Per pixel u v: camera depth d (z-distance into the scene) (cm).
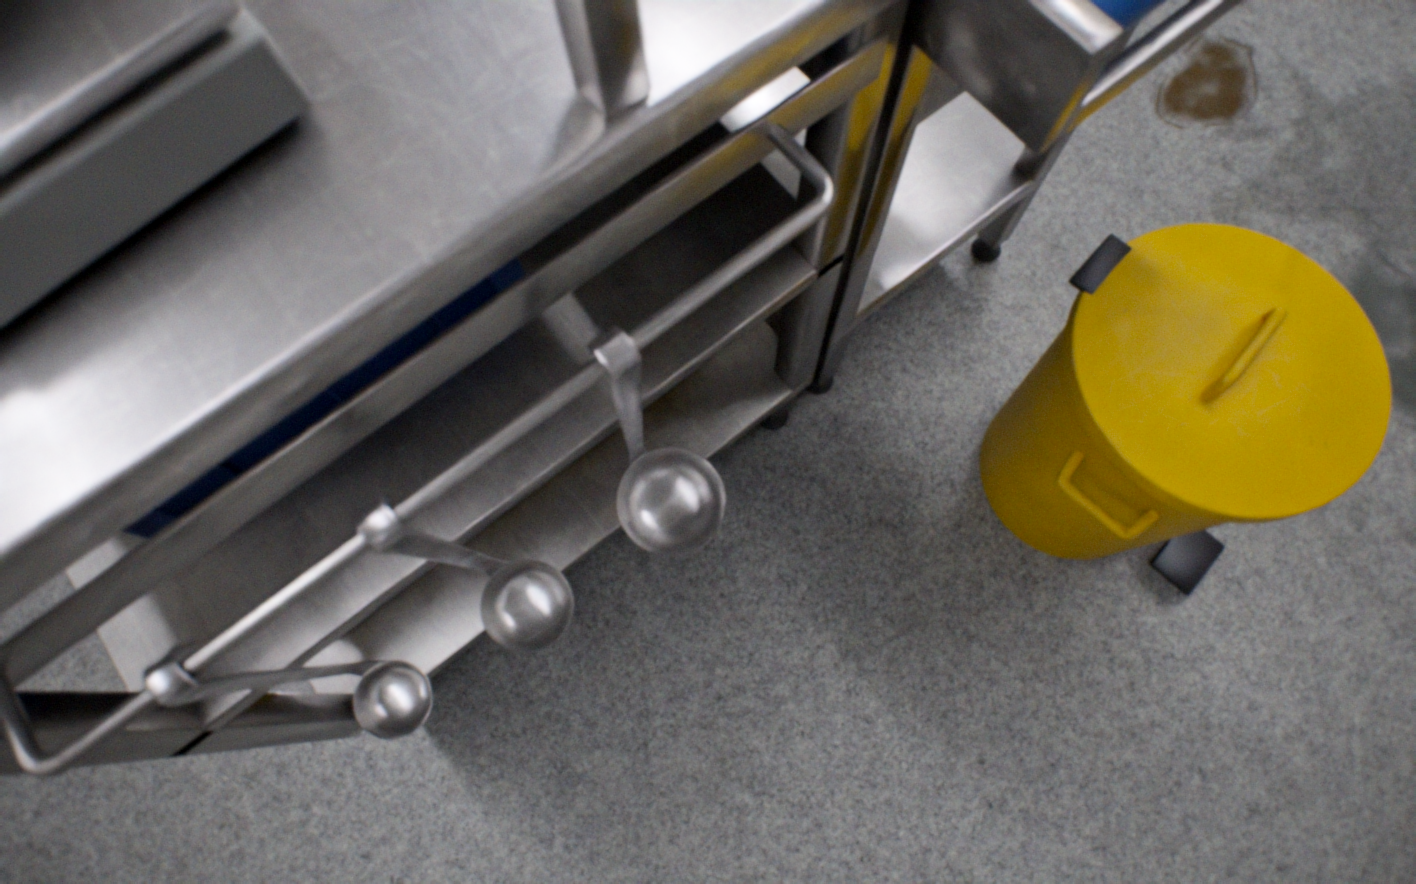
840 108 58.1
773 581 122.7
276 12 43.1
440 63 41.8
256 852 112.2
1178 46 56.4
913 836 111.6
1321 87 148.7
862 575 122.7
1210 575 121.8
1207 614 120.1
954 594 121.6
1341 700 116.0
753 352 113.5
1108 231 140.0
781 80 121.4
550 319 78.6
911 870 110.4
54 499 35.0
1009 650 119.0
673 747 115.7
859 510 125.7
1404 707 115.5
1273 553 122.6
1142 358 83.9
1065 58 47.5
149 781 115.2
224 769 115.6
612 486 107.9
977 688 117.5
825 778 114.1
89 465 35.4
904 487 126.7
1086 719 115.9
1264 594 120.8
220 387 36.5
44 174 33.2
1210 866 109.8
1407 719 115.0
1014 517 118.8
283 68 37.3
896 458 128.2
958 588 121.9
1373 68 149.9
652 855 111.5
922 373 132.4
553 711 117.4
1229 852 110.2
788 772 114.5
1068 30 46.2
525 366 77.1
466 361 49.2
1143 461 81.3
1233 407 81.7
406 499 44.5
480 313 46.3
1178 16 54.5
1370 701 115.9
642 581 123.0
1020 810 112.4
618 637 120.5
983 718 116.2
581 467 108.8
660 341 77.7
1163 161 144.2
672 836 112.2
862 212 81.8
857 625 120.5
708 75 41.4
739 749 115.5
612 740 116.1
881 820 112.3
